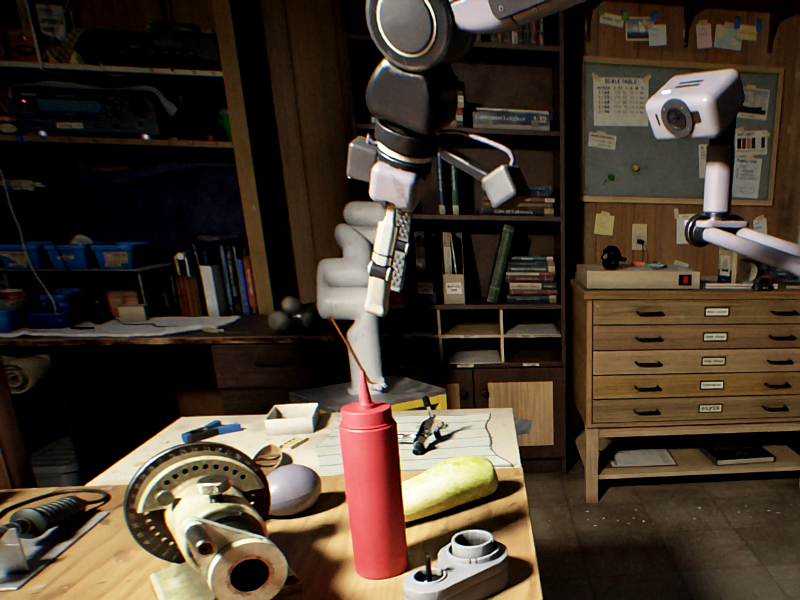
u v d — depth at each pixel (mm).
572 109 3046
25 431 2534
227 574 563
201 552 516
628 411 2833
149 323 2468
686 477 3269
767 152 3241
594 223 3224
